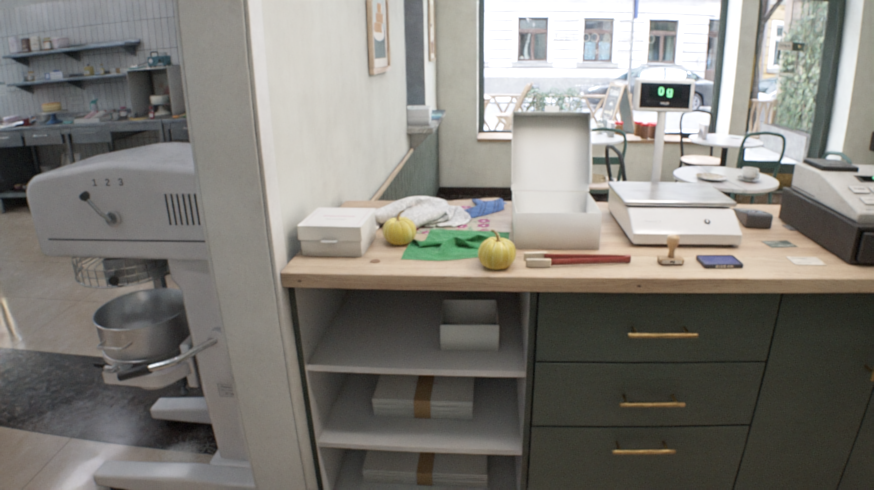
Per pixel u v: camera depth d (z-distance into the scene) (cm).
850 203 131.7
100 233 149.4
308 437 150.9
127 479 171.5
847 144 514.9
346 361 146.7
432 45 471.2
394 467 171.4
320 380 157.2
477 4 495.7
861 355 131.5
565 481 149.6
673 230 142.8
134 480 171.3
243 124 116.8
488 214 173.3
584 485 149.8
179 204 144.8
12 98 548.7
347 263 135.5
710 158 499.3
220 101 115.3
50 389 233.1
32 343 272.2
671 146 528.5
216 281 130.1
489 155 542.7
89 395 230.6
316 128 161.4
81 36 522.6
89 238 150.2
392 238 144.7
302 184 150.2
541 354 136.1
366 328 164.1
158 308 192.8
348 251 139.2
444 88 523.4
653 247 144.0
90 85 539.9
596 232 141.1
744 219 159.3
